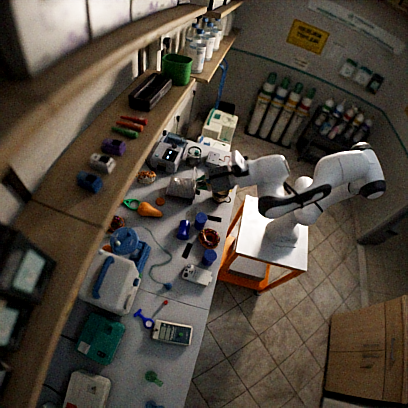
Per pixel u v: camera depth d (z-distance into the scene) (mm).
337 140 2462
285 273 1928
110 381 621
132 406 583
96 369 635
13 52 201
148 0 435
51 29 226
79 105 602
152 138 677
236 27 1993
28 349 307
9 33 177
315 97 2407
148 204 1006
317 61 2045
